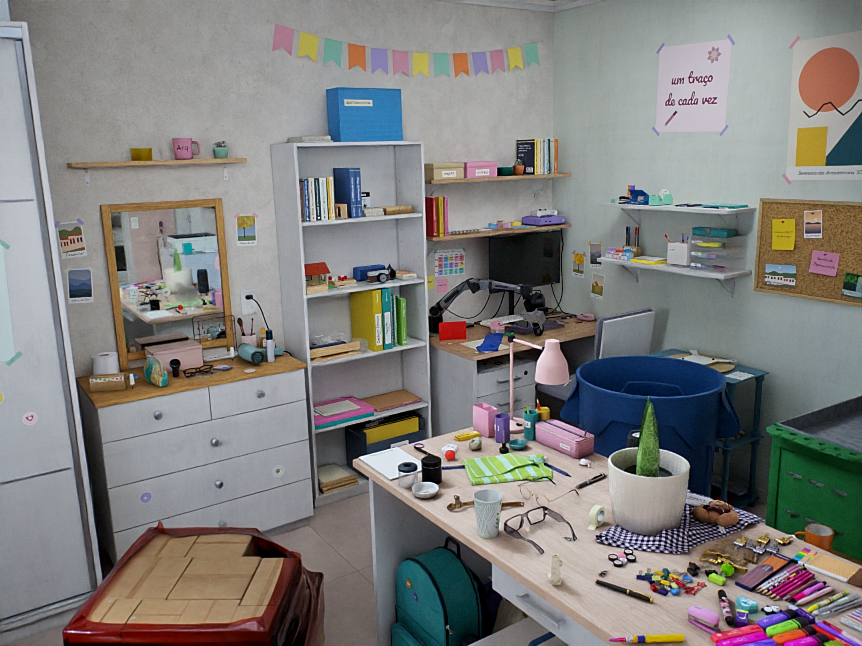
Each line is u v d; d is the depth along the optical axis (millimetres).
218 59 3401
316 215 3542
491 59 4231
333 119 3608
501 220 4290
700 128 3713
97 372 3166
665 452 2068
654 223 4033
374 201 3946
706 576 1772
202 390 3159
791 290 3429
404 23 3893
